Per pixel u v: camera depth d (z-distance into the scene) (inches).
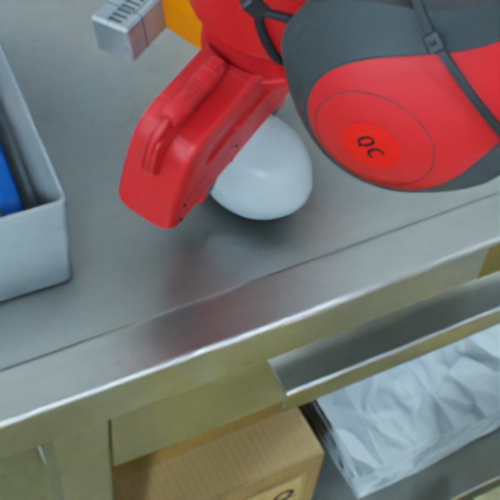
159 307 27.15
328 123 17.41
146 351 26.24
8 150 29.48
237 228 28.67
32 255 25.99
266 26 21.72
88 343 26.26
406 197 29.63
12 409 25.12
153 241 28.26
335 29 16.66
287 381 30.73
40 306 26.93
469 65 15.83
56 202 25.01
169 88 23.23
